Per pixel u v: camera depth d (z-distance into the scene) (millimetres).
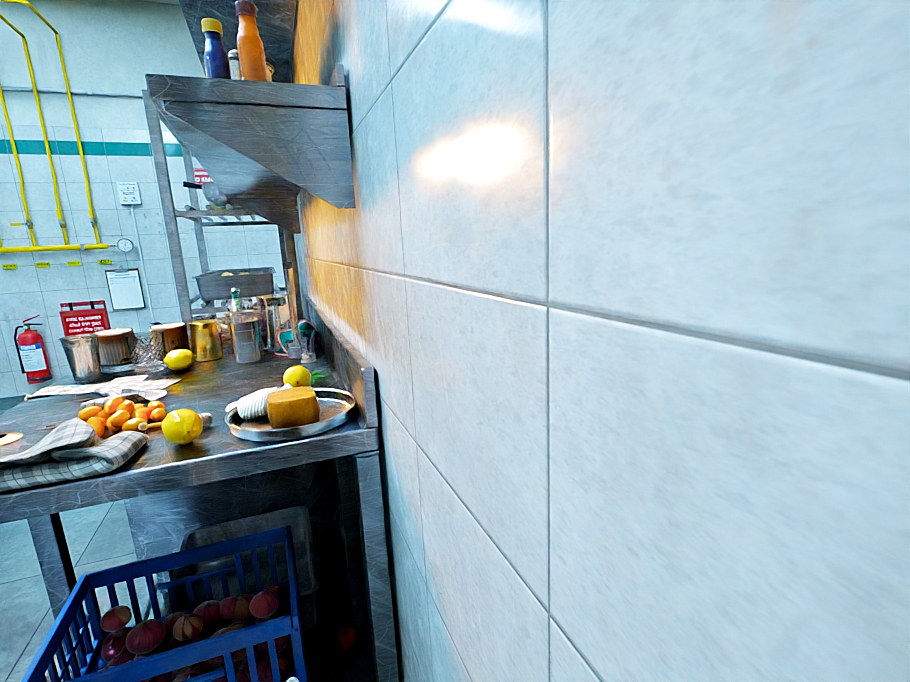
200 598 1422
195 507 1578
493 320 332
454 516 473
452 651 543
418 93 419
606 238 212
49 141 3557
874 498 126
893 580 124
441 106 373
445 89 362
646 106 181
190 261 4037
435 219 418
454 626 522
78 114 3592
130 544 1936
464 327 385
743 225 151
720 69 152
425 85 401
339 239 973
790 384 143
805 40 128
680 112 168
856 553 132
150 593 1007
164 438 765
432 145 403
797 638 151
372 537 805
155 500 1529
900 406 118
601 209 213
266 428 785
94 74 3582
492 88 293
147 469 661
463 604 481
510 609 368
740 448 162
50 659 790
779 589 154
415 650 750
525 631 346
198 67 3808
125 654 901
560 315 254
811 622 146
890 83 112
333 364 1134
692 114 163
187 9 1115
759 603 162
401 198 511
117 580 976
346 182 718
